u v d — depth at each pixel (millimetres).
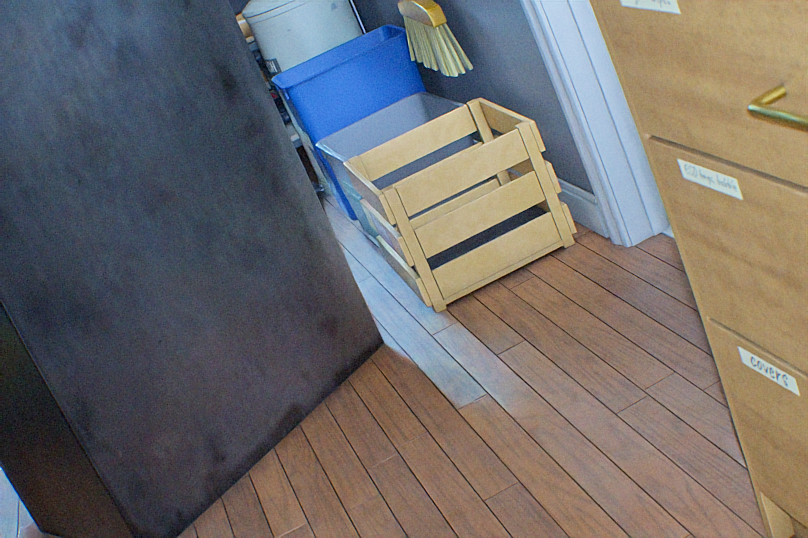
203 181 2062
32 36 1827
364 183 2415
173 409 1985
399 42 3013
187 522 1986
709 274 1166
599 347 1979
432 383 2122
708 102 989
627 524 1510
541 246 2399
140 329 1948
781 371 1097
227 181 2100
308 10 3204
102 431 1879
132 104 1963
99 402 1880
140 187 1966
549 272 2340
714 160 1038
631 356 1906
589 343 2007
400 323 2414
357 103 3033
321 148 2905
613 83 2186
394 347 2321
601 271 2244
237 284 2102
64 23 1872
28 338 1794
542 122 2458
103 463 1876
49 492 2050
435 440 1928
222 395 2062
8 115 1790
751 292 1086
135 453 1922
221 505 2013
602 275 2227
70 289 1856
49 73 1848
